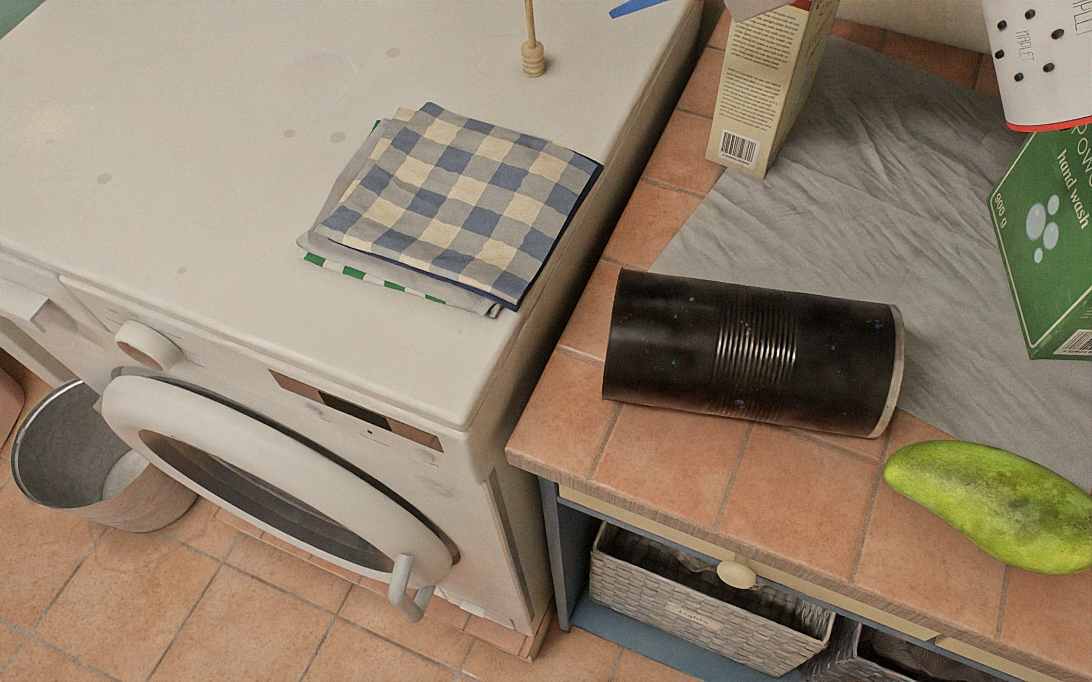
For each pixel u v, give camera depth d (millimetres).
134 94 711
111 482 1557
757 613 1313
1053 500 514
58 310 726
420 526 833
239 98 705
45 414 1403
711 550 723
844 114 774
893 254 689
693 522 575
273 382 635
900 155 745
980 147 748
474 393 553
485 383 561
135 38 749
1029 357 632
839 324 539
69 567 1478
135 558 1484
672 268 687
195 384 802
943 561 556
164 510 1456
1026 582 548
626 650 1384
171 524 1516
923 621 550
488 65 719
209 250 620
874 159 744
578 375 637
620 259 694
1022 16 382
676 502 582
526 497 829
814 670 1171
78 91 714
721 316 544
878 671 1003
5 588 1461
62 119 696
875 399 533
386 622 1417
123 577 1467
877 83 795
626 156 729
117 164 668
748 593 1330
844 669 1056
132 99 707
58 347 882
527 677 1366
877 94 787
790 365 535
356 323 583
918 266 681
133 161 670
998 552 525
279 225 631
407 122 656
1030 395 618
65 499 1418
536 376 692
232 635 1411
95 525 1518
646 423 615
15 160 673
